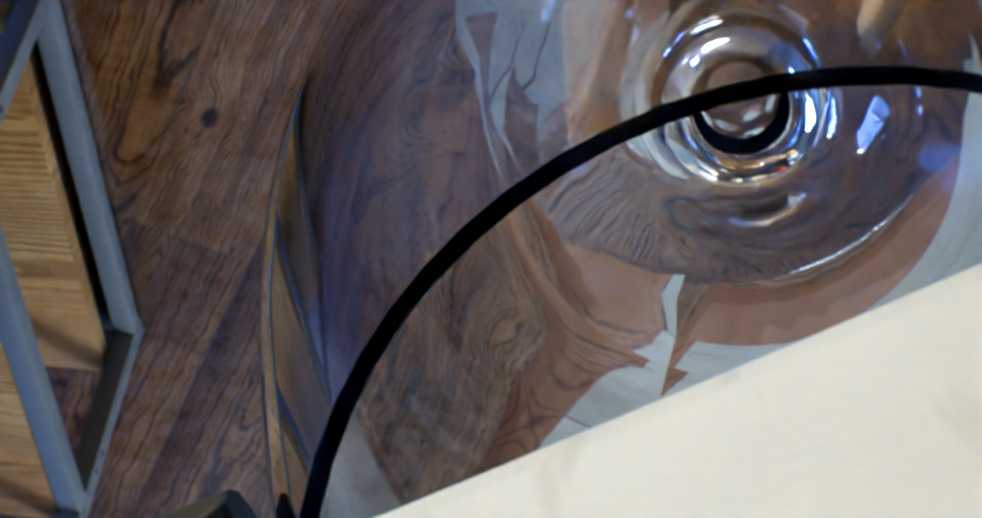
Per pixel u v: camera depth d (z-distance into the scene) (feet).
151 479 7.896
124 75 6.322
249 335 7.170
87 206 6.663
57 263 6.694
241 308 7.068
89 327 6.918
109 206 6.742
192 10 6.088
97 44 6.239
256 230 6.765
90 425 6.853
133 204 6.751
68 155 6.497
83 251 6.959
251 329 7.144
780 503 0.198
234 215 6.726
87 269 7.025
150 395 7.502
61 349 7.027
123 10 6.123
